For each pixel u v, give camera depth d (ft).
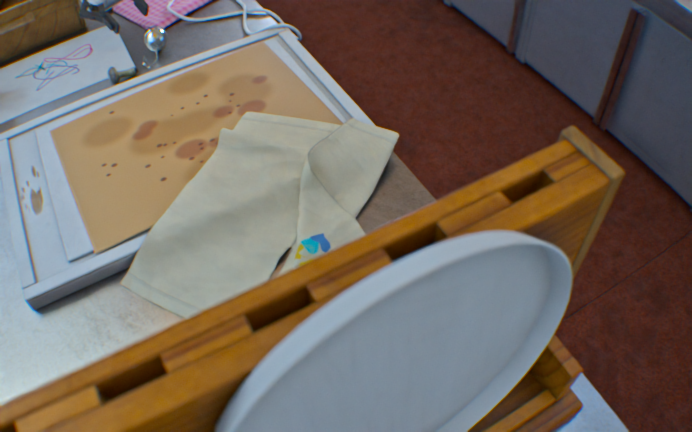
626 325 5.563
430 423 1.945
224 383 1.184
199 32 3.926
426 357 1.563
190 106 3.266
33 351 2.426
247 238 2.773
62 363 2.389
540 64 7.763
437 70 8.192
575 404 2.124
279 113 3.196
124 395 1.166
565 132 1.596
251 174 2.903
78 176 2.955
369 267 1.352
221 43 3.825
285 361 1.130
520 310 1.696
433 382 1.708
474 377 1.865
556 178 1.508
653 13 5.701
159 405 1.149
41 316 2.540
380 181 2.990
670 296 5.741
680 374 5.180
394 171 3.031
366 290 1.152
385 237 1.400
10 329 2.496
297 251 2.650
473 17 8.658
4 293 2.622
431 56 8.408
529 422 2.092
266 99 3.276
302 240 2.679
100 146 3.092
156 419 1.147
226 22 3.990
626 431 2.120
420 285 1.294
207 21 4.013
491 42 8.620
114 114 3.258
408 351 1.481
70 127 3.208
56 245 2.698
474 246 1.215
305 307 1.399
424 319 1.410
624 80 6.504
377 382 1.509
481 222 1.420
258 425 1.343
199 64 3.553
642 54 6.083
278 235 2.784
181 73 3.470
